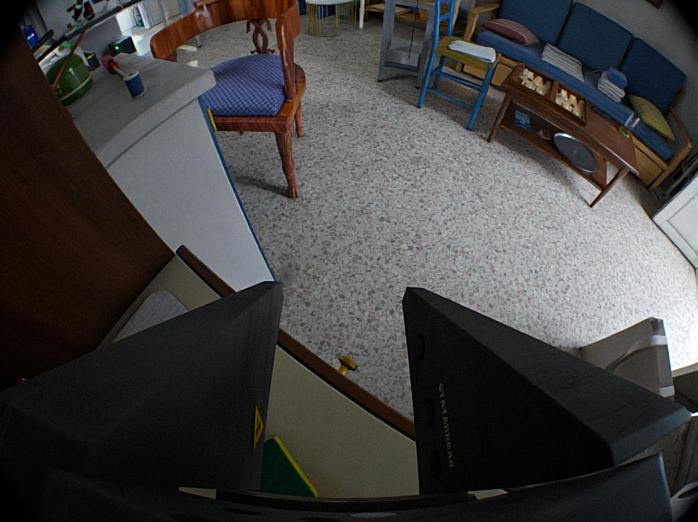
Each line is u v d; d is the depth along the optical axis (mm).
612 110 1456
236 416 56
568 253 1274
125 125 294
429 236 1278
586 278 1210
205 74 349
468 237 1285
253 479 64
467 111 1780
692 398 763
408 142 1571
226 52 2214
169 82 342
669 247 1357
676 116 1305
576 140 1498
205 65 2091
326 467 271
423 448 75
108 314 312
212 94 965
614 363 807
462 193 1408
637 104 1395
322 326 1079
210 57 2178
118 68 388
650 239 1372
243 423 61
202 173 472
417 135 1607
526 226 1335
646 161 1472
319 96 1776
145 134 332
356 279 1171
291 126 1054
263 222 1283
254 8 970
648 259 1292
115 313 324
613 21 1298
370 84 1875
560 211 1402
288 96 999
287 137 1039
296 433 287
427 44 1553
